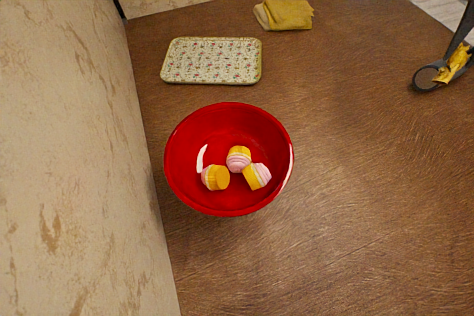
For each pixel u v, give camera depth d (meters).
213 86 0.773
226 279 0.488
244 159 0.494
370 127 0.669
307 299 0.466
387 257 0.499
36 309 0.159
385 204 0.556
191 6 1.027
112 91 0.501
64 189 0.231
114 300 0.253
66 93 0.299
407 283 0.474
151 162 0.636
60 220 0.211
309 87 0.756
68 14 0.396
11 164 0.178
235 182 0.527
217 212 0.394
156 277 0.398
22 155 0.192
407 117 0.683
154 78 0.803
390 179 0.588
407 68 0.785
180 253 0.517
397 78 0.763
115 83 0.546
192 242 0.528
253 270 0.495
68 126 0.278
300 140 0.655
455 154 0.617
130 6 0.955
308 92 0.745
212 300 0.470
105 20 0.660
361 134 0.658
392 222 0.535
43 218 0.192
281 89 0.756
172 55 0.857
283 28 0.895
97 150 0.334
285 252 0.511
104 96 0.440
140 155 0.558
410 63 0.797
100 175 0.318
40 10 0.303
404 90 0.736
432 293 0.464
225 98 0.744
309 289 0.474
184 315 0.459
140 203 0.444
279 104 0.724
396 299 0.461
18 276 0.154
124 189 0.387
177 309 0.451
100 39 0.543
